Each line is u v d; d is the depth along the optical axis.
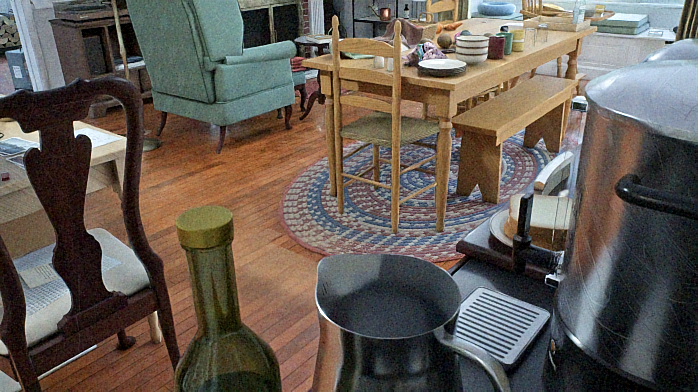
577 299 0.528
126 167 1.350
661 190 0.394
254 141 3.916
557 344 0.575
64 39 4.388
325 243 2.585
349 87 2.705
